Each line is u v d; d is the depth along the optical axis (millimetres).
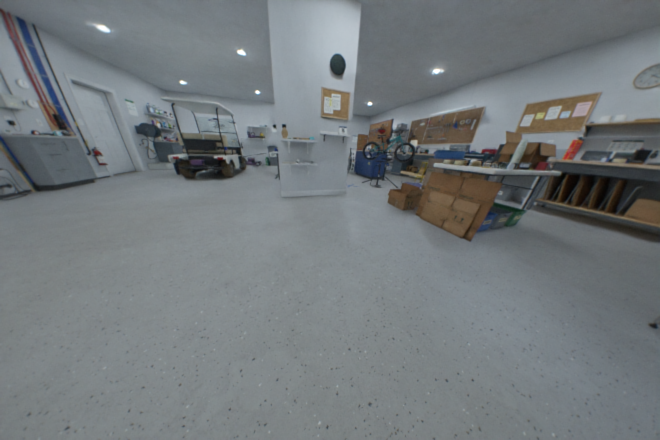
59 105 2573
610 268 1152
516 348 634
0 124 1928
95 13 2096
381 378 540
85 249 1081
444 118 4501
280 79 1978
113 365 517
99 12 2083
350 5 1900
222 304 773
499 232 1705
